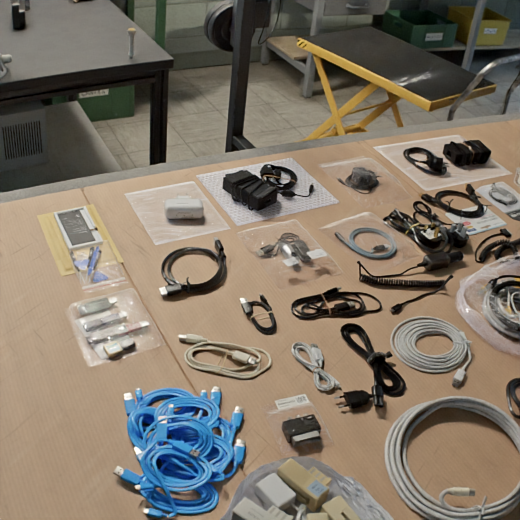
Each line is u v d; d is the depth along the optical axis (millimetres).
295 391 1034
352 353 1111
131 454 910
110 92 3242
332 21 4207
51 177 2421
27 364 1022
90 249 1248
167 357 1067
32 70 1694
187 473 883
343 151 1680
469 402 1007
